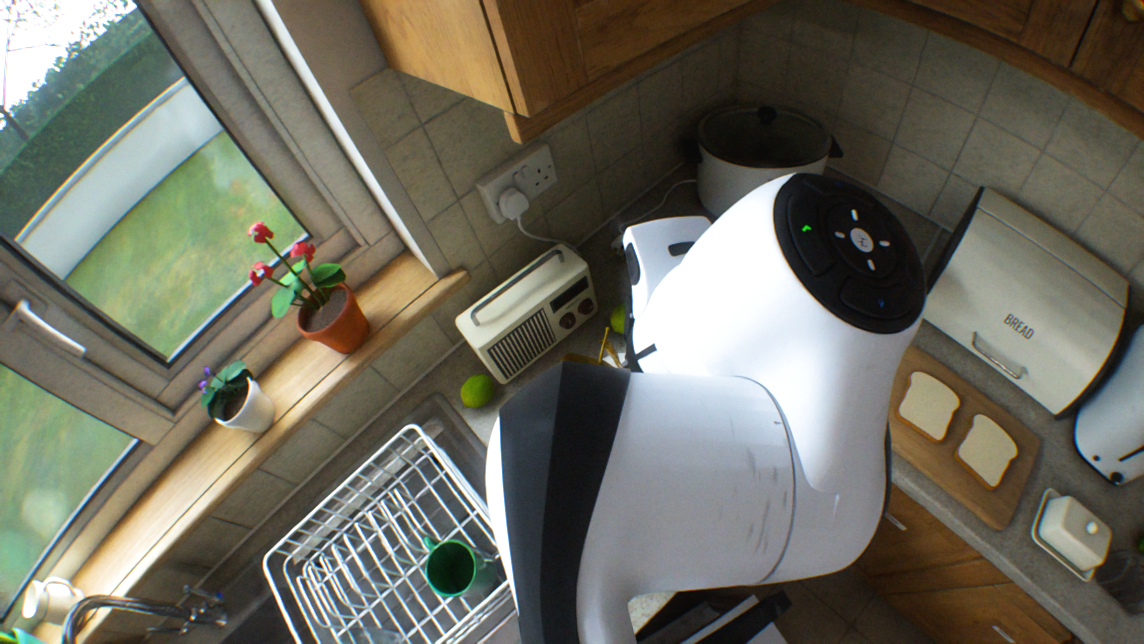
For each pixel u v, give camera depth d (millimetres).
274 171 599
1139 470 424
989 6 338
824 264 130
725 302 167
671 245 290
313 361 742
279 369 748
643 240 293
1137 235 474
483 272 849
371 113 521
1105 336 491
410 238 718
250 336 719
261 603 673
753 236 147
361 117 521
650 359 273
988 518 532
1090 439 506
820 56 828
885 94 772
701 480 145
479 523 689
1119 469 460
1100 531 423
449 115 604
